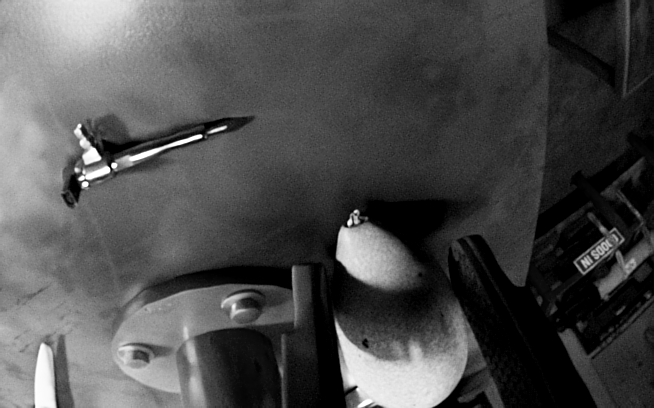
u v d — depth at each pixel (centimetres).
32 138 8.2
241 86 9.7
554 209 235.0
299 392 9.0
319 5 8.9
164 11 7.7
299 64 9.8
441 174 14.6
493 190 16.5
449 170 14.6
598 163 219.8
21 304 11.9
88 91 8.2
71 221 10.5
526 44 11.5
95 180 9.1
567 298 306.3
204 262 13.7
